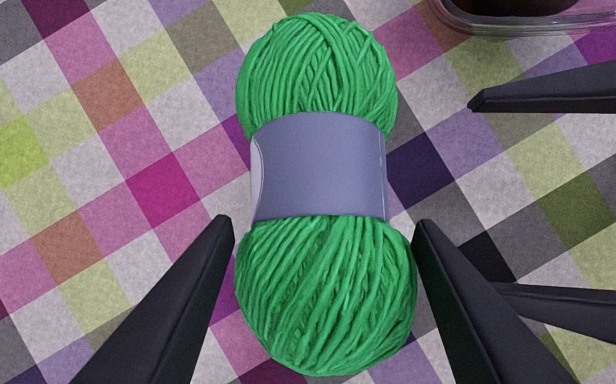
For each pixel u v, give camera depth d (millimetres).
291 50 95
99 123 247
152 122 246
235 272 95
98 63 249
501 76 240
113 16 249
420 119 241
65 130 248
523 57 240
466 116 240
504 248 236
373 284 78
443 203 239
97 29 249
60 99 249
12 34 251
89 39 249
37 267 246
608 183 236
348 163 92
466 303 67
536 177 237
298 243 82
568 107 103
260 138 103
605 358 233
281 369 239
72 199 247
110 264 244
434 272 80
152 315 63
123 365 53
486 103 103
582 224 235
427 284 84
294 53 94
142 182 245
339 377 238
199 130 245
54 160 248
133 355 55
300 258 80
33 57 250
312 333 79
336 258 80
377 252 83
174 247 243
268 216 93
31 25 251
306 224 86
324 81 94
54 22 250
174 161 245
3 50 251
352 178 91
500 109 108
